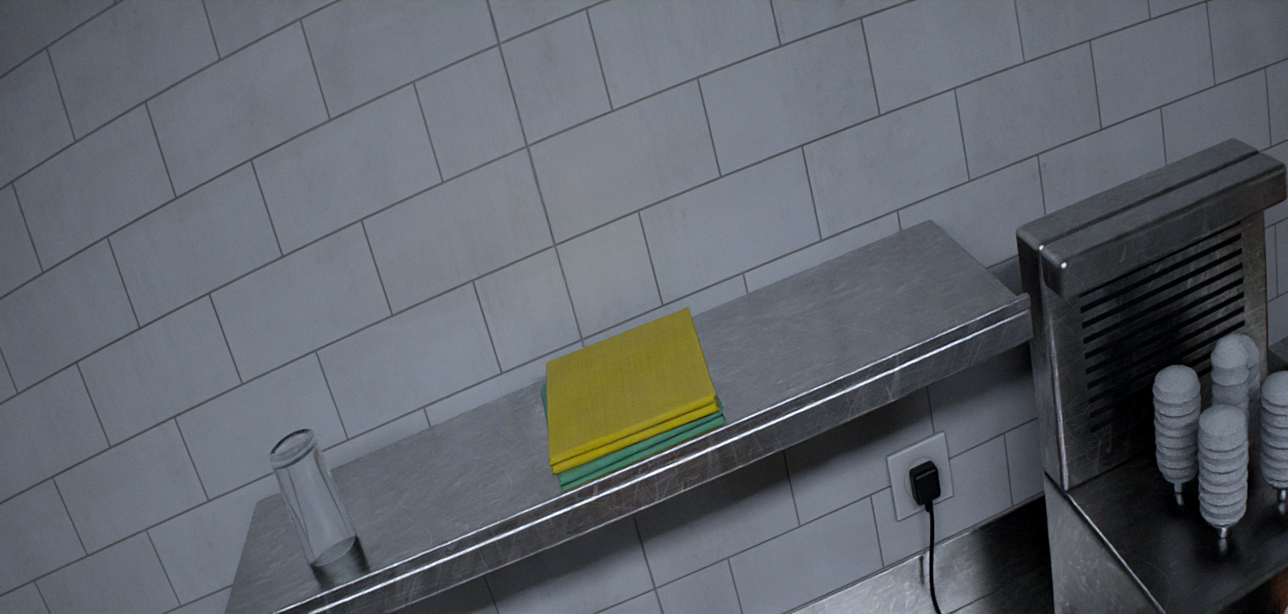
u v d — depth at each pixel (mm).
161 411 1157
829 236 1252
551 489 1030
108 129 1042
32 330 1090
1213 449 981
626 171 1181
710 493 1331
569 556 1321
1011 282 1319
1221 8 1253
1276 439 999
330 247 1141
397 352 1195
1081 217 1098
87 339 1110
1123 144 1289
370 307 1172
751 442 1010
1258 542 1010
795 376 1061
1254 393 1071
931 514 1373
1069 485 1185
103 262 1087
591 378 1113
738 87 1174
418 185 1140
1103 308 1118
